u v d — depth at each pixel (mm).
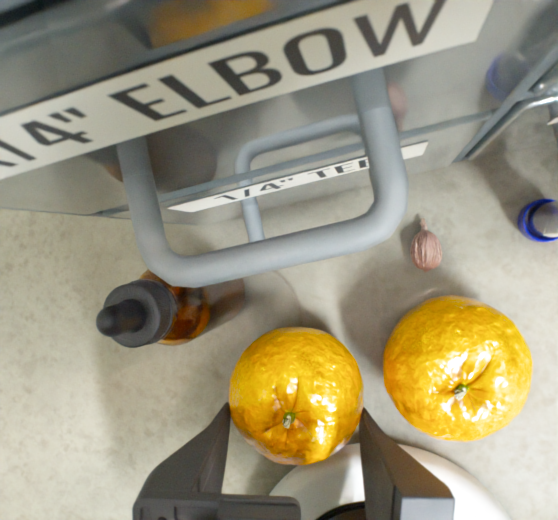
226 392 287
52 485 312
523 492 257
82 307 303
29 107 70
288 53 72
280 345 231
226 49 66
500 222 255
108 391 301
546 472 254
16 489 317
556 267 250
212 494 175
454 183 258
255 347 240
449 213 259
